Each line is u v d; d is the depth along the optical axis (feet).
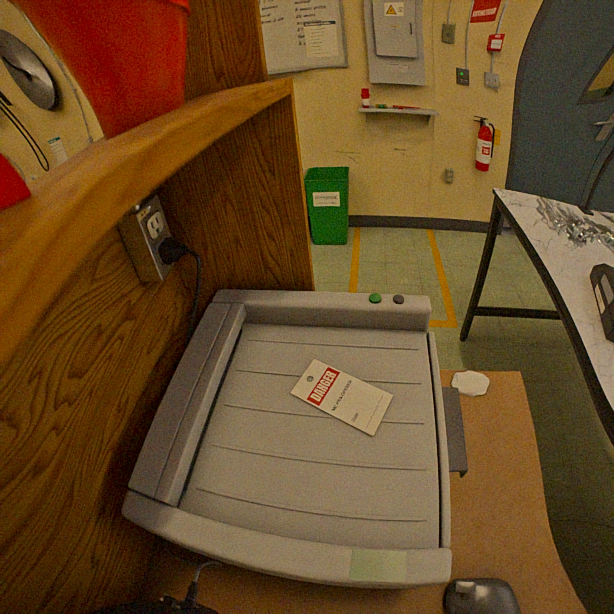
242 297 1.595
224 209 1.399
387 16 4.266
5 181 0.374
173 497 0.932
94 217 0.275
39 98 5.988
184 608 0.738
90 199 0.264
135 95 0.625
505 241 7.253
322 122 6.544
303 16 4.746
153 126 0.530
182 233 1.523
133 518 0.844
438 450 1.078
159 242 1.308
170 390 1.224
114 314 1.211
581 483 3.037
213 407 1.271
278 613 1.094
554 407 3.973
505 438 1.584
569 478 3.129
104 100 0.597
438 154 6.528
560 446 3.500
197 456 1.145
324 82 5.890
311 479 1.055
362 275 6.729
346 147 6.862
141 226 1.172
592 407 3.756
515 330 5.194
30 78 5.862
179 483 0.979
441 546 0.822
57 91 5.943
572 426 3.651
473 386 1.839
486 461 1.516
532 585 1.006
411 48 4.682
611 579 2.445
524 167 6.323
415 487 0.987
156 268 1.310
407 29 4.384
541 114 5.208
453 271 6.548
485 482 1.433
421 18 4.203
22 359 0.700
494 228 3.747
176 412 1.148
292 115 1.075
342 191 6.648
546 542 1.105
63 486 0.819
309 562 0.752
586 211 3.036
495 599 0.926
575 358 4.500
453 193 7.084
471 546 1.205
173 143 0.403
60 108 6.359
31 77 5.957
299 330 1.572
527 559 1.075
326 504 0.986
